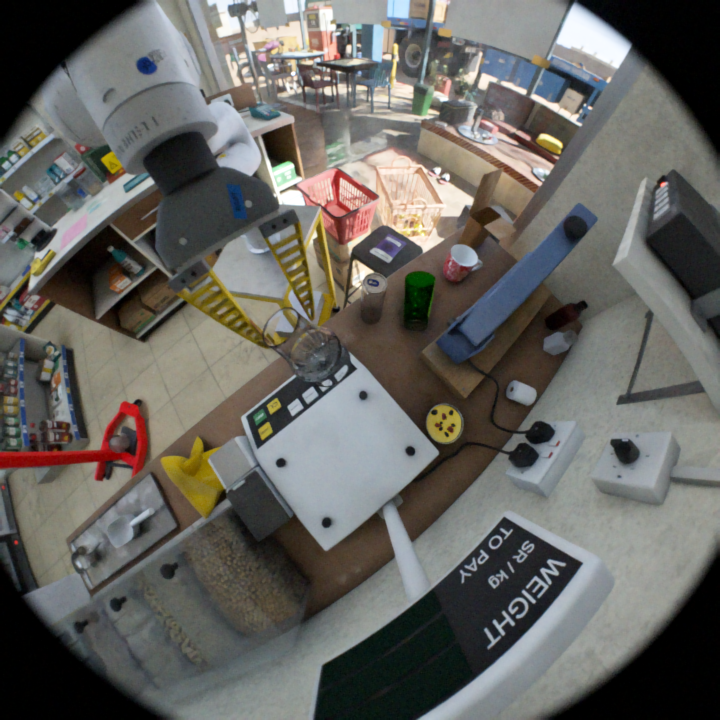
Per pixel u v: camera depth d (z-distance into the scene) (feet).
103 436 4.124
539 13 0.630
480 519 1.139
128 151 0.268
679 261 0.413
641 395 0.787
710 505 0.255
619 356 1.159
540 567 0.322
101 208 2.617
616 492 0.572
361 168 7.238
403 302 2.024
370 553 1.365
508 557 0.405
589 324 1.887
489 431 1.649
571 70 5.933
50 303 5.278
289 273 0.697
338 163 7.371
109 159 4.054
